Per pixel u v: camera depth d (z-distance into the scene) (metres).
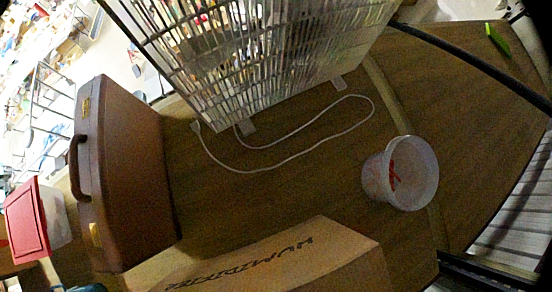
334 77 0.623
